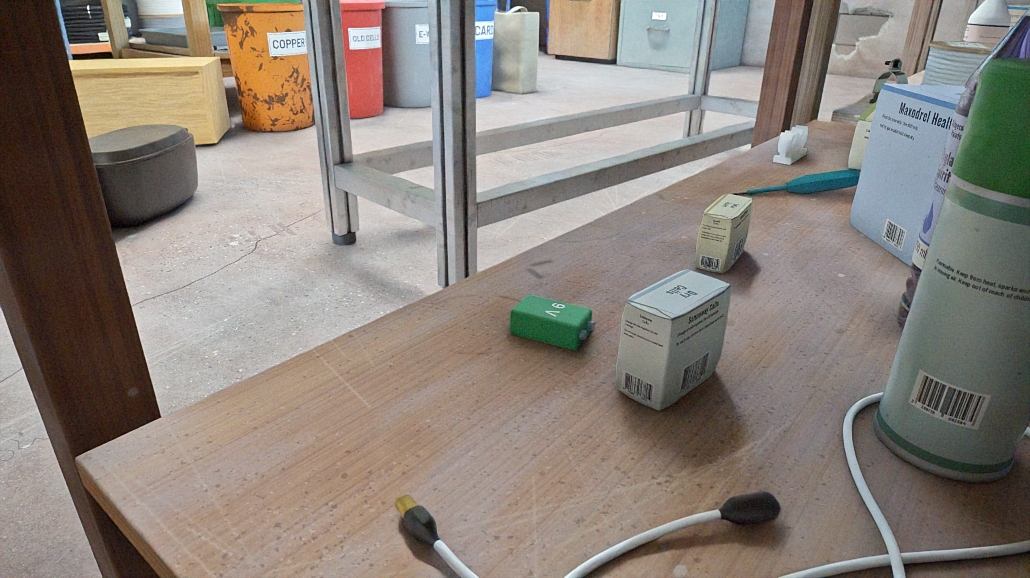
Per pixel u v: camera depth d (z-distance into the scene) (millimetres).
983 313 259
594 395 346
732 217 476
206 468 289
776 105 1075
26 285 290
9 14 257
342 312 859
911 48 1945
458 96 763
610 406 337
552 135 1347
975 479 286
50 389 312
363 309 868
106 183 1068
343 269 985
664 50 3303
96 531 358
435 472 290
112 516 277
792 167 792
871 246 553
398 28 2115
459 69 751
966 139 257
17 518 519
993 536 258
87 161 296
